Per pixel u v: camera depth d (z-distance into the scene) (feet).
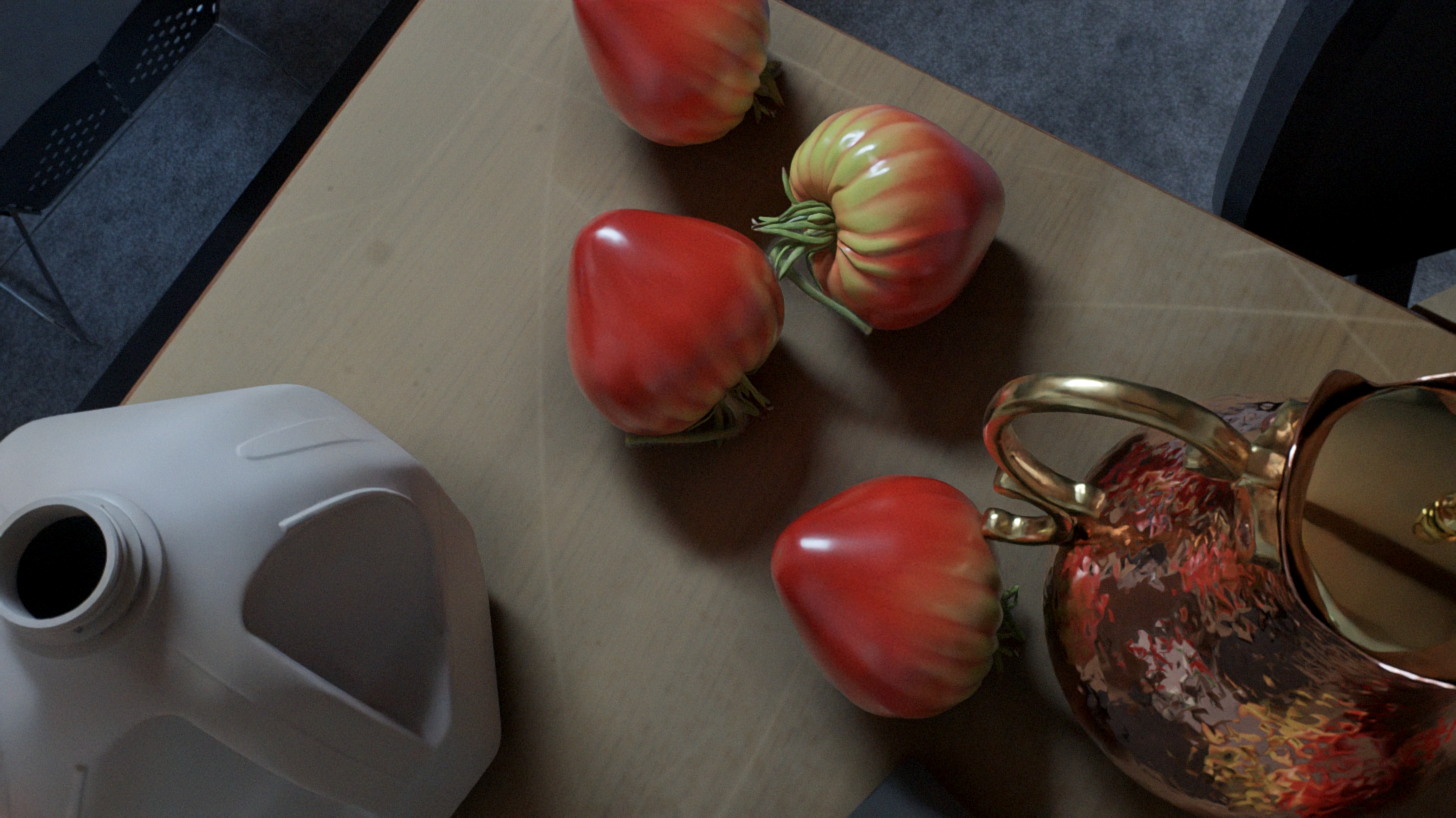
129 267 4.717
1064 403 1.270
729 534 2.023
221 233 3.970
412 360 2.108
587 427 2.074
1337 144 2.200
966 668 1.729
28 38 4.087
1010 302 2.136
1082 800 1.905
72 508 1.223
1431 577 1.250
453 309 2.134
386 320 2.129
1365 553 1.263
